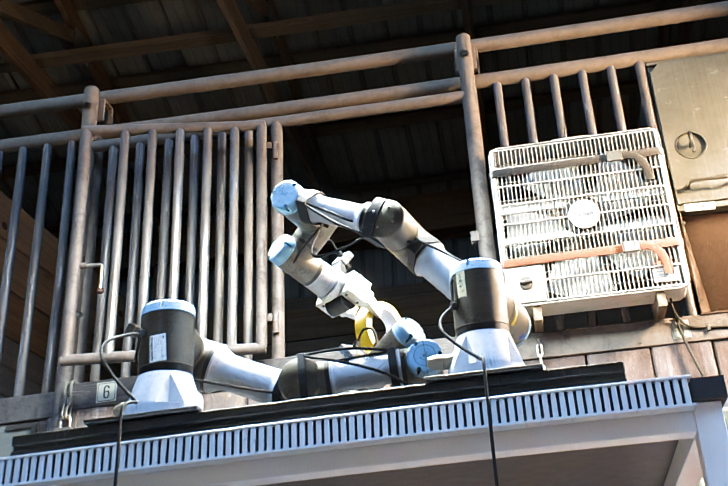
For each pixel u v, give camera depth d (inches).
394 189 288.67
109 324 109.53
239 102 266.63
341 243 281.63
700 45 123.40
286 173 285.66
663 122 119.47
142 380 63.42
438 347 64.89
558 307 108.28
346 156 281.60
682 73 122.09
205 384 68.76
